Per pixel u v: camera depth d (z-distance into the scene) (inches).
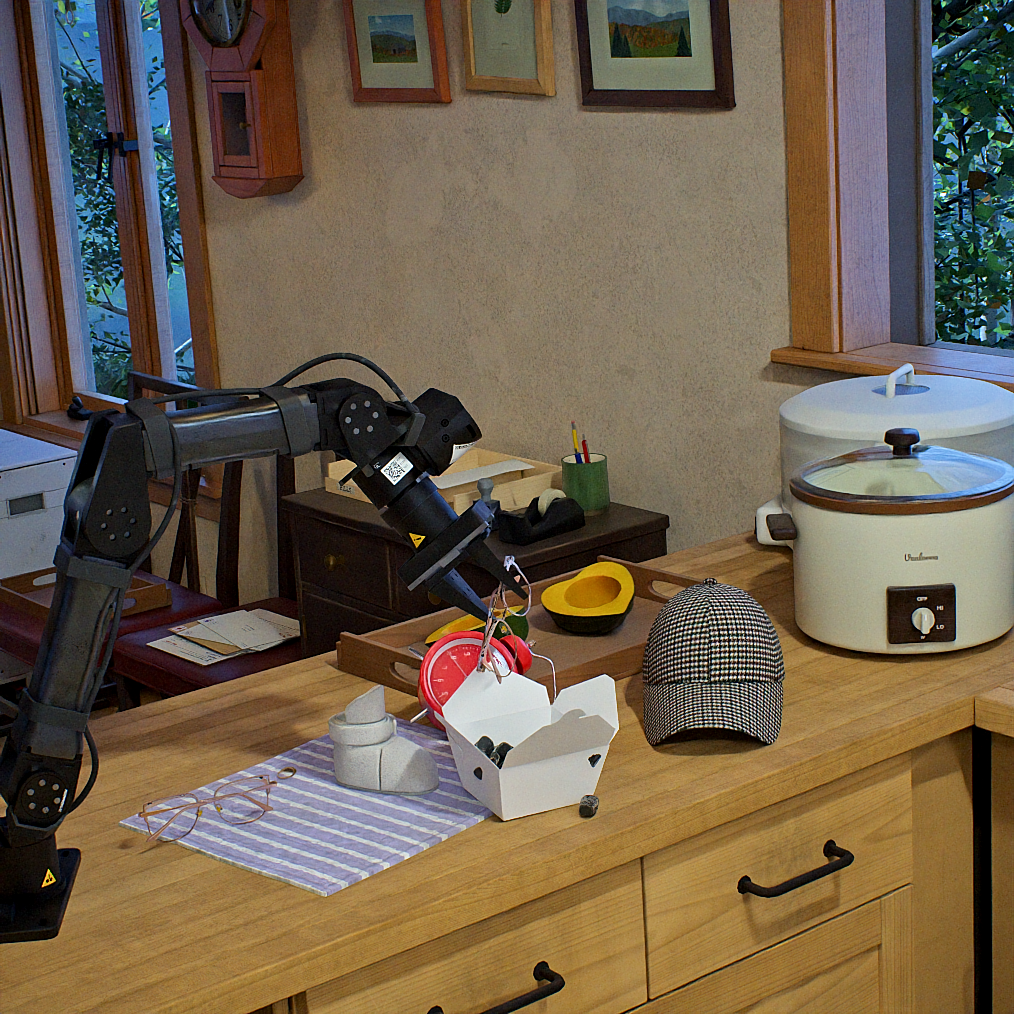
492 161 154.35
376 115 164.64
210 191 186.77
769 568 115.66
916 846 96.36
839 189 128.25
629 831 82.37
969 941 99.97
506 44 149.27
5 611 180.31
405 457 81.42
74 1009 70.36
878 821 93.04
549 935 81.79
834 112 127.30
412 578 81.03
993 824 97.84
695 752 89.62
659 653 91.93
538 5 145.13
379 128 164.67
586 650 102.93
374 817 84.42
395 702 98.11
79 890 79.69
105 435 77.98
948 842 97.78
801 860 90.26
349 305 172.98
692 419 142.86
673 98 136.76
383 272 168.19
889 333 133.02
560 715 87.44
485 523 80.49
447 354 163.59
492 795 83.61
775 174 132.19
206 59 175.27
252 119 171.88
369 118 165.46
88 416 222.79
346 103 167.52
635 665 99.76
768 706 90.99
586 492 145.51
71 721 77.01
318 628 157.40
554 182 149.28
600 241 146.65
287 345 181.79
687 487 144.66
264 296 183.15
